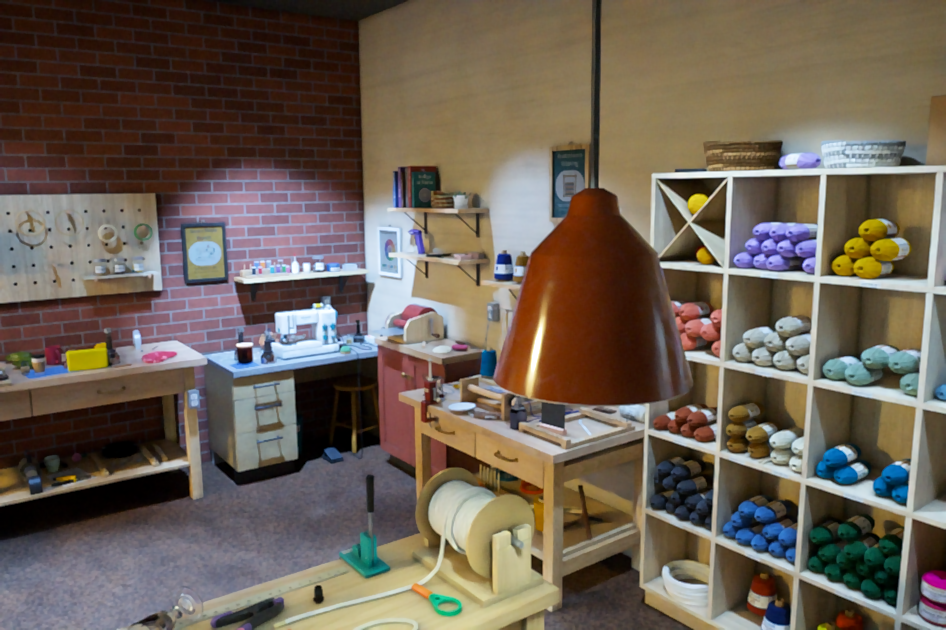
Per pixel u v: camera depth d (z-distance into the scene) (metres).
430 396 3.700
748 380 2.857
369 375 5.499
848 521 2.492
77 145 4.312
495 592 1.689
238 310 5.010
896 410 2.538
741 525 2.794
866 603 2.392
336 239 5.375
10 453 4.300
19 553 3.726
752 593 2.940
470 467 4.428
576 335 0.904
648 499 3.138
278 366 4.596
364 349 5.021
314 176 5.215
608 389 0.890
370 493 1.792
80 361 3.960
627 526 3.480
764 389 2.932
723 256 2.753
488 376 4.152
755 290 2.810
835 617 2.795
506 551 1.683
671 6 3.124
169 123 4.600
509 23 3.965
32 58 4.122
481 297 4.422
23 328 4.263
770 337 2.618
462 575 1.772
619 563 3.593
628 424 3.250
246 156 4.912
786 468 2.627
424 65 4.652
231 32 4.753
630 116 3.367
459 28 4.323
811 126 2.690
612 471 3.692
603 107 3.492
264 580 3.463
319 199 5.259
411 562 1.874
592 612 3.174
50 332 4.350
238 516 4.160
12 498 3.849
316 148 5.197
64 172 4.290
